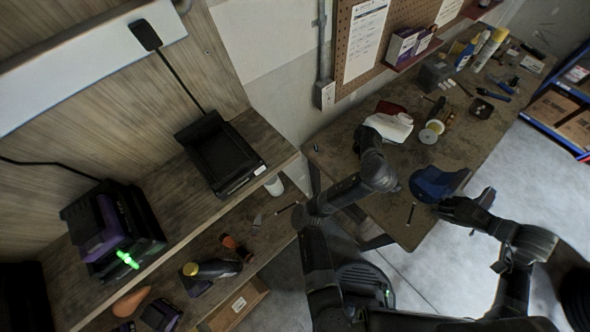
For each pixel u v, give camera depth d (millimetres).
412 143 860
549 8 1575
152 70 302
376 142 495
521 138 1969
